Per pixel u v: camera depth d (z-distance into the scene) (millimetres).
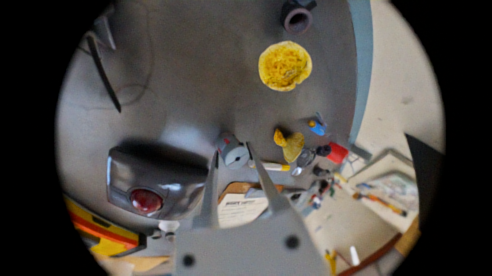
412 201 207
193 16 63
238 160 122
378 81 132
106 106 55
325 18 104
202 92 106
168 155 114
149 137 93
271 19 97
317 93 218
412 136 122
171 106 95
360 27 80
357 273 1598
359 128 304
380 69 110
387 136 210
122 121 70
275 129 193
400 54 60
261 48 113
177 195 103
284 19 84
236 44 98
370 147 332
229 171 180
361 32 86
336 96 267
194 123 116
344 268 2080
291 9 72
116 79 53
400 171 210
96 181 63
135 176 74
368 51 103
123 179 68
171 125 103
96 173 62
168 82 83
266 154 212
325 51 167
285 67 117
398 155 197
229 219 257
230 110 133
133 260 187
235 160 120
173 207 106
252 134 170
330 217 3669
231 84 119
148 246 152
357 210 3032
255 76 129
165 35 61
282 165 246
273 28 105
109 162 58
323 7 88
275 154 229
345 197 3623
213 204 75
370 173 462
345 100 250
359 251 2121
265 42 111
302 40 134
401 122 138
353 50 120
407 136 133
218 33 83
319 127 245
